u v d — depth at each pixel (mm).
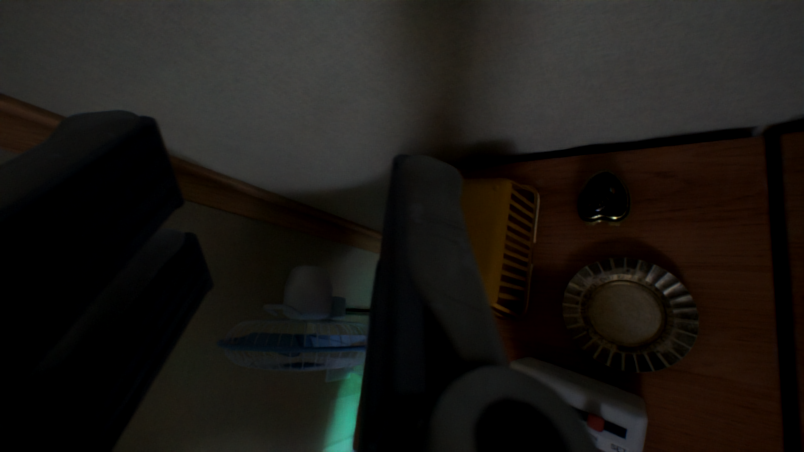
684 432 297
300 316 678
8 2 298
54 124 556
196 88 400
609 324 343
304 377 1039
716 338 299
